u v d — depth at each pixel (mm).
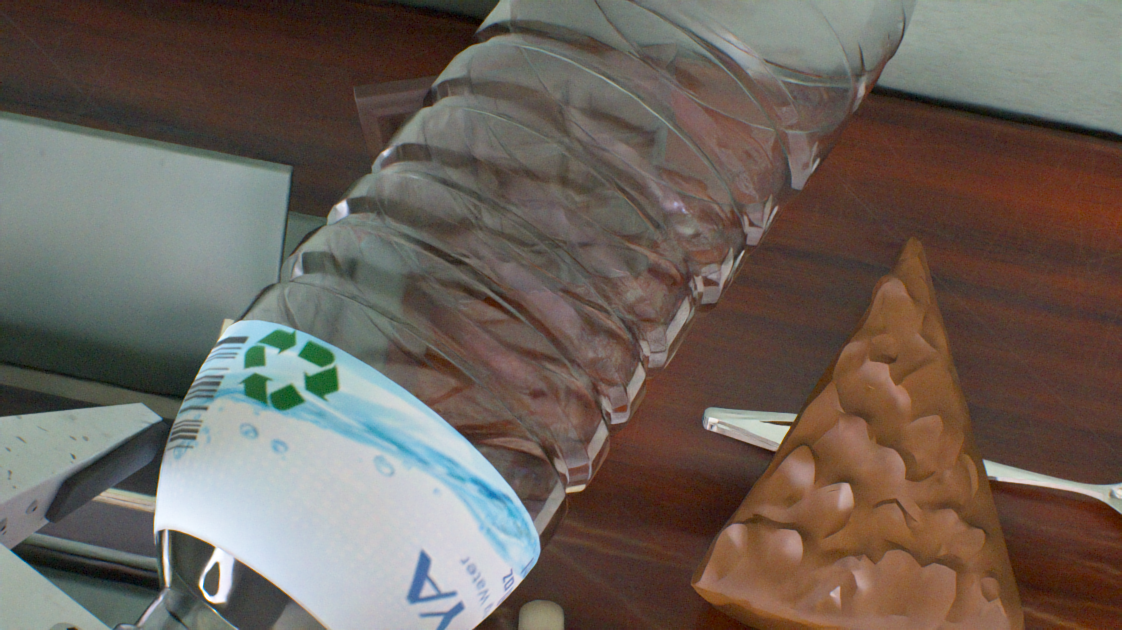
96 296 618
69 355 626
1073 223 740
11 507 367
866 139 748
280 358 395
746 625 709
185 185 603
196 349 620
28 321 623
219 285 613
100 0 761
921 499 645
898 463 647
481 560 397
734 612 688
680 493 720
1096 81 723
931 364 652
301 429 388
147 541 590
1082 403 726
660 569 714
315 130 749
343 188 744
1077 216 741
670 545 716
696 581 653
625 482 720
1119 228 740
